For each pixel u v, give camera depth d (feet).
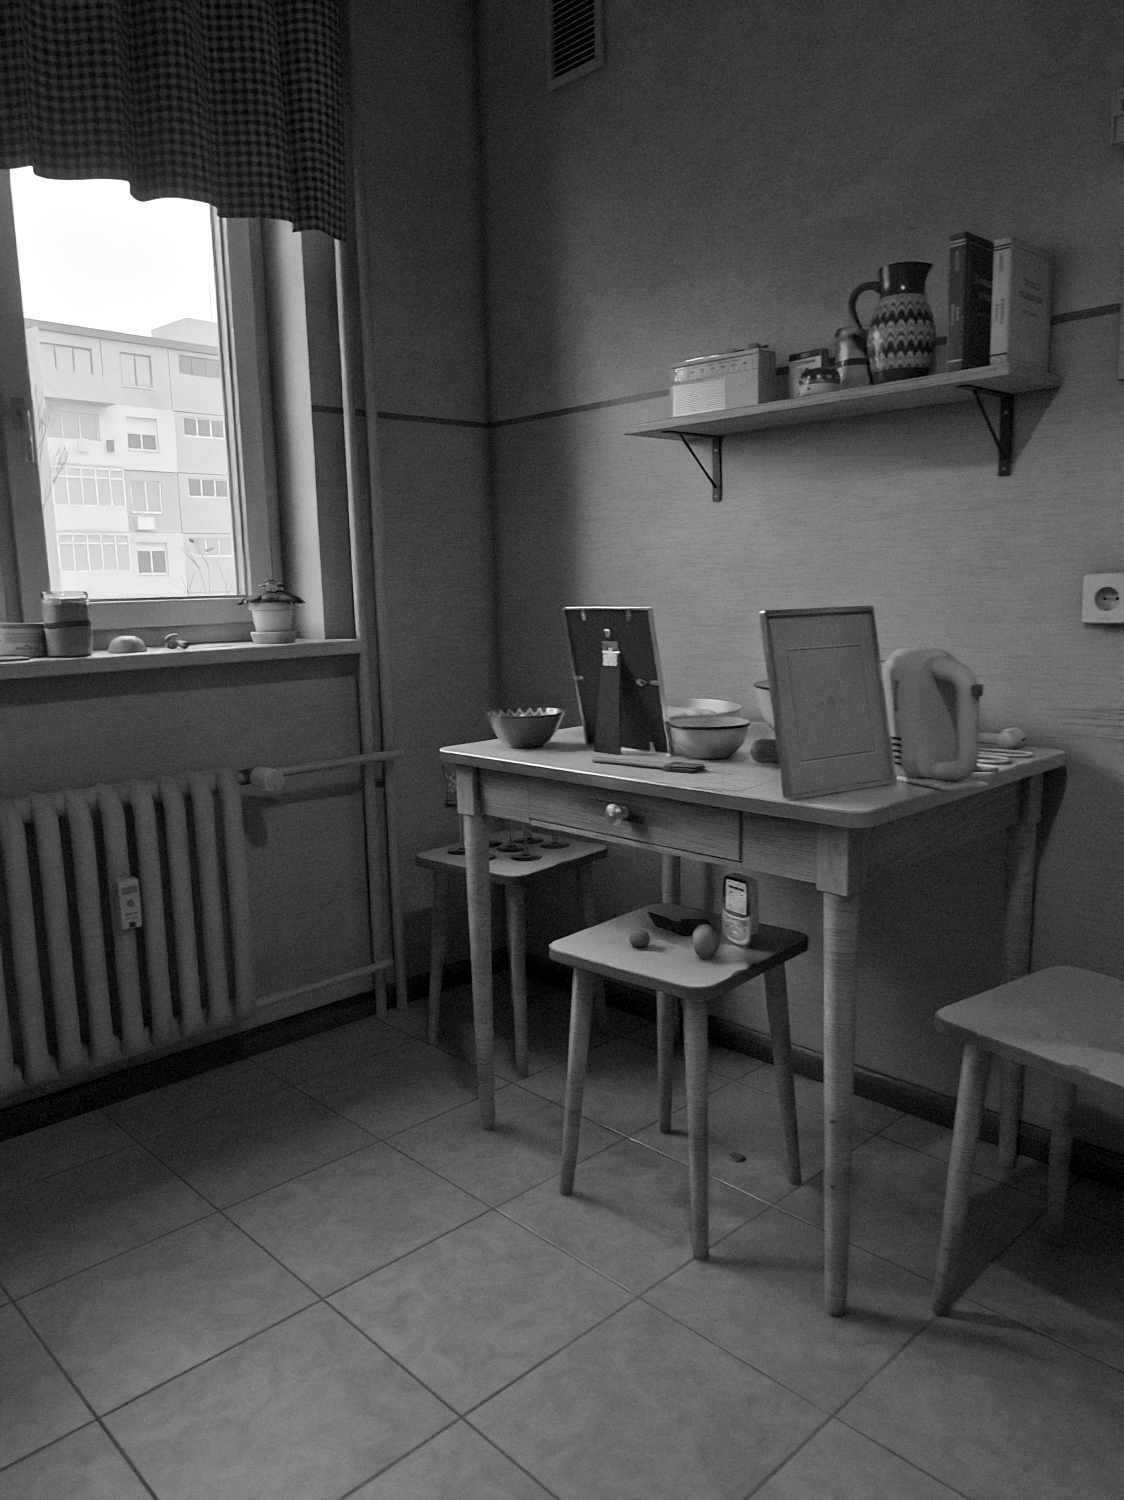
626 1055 8.028
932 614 6.548
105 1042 6.848
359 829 8.702
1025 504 6.069
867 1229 5.820
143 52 6.761
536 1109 7.240
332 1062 8.039
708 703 7.464
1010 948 6.154
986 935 6.556
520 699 9.363
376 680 8.679
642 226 7.767
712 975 5.486
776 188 6.950
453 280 8.823
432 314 8.715
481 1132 6.956
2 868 6.629
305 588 8.431
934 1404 4.584
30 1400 4.741
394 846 8.724
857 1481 4.205
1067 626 5.988
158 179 6.844
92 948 6.744
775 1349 4.935
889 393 5.908
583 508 8.536
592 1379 4.779
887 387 5.902
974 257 5.641
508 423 9.035
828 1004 4.906
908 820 5.154
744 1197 6.150
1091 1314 5.111
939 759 5.140
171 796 7.031
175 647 7.434
